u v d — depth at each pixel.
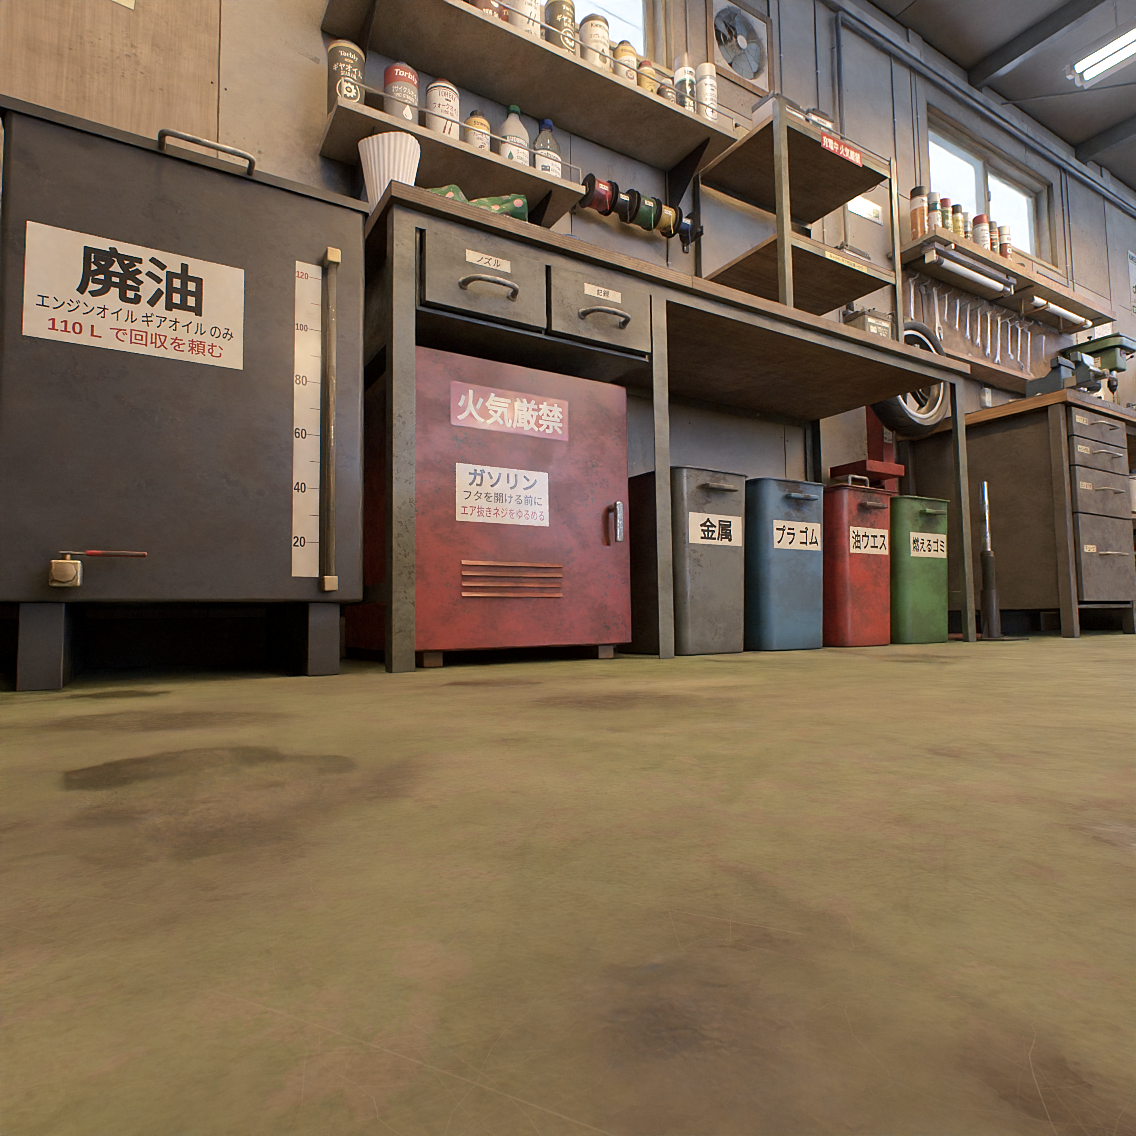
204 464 1.056
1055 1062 0.131
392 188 1.215
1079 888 0.214
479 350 1.451
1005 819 0.287
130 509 1.003
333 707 0.707
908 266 3.065
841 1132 0.114
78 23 1.502
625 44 2.041
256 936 0.190
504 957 0.176
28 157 0.967
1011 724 0.532
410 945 0.183
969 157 3.606
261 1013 0.152
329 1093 0.126
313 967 0.172
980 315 3.327
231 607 1.409
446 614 1.303
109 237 1.011
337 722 0.599
